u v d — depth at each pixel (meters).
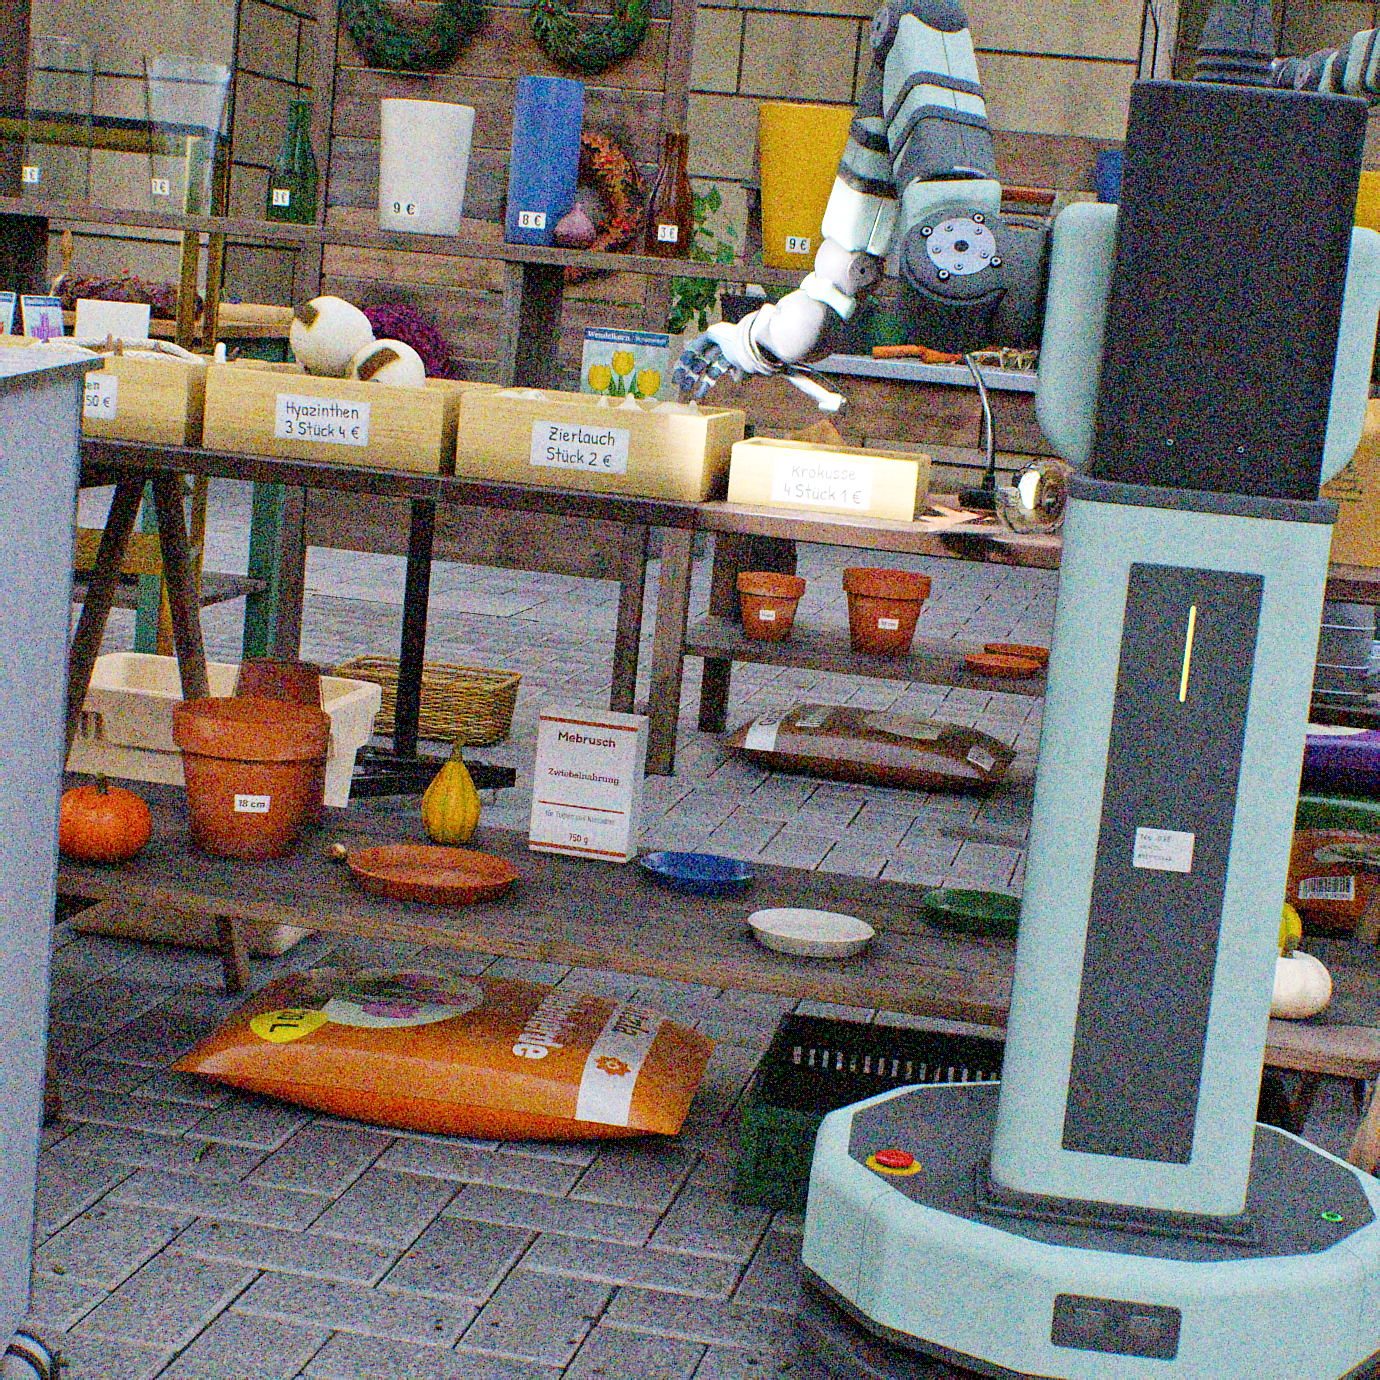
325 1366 2.384
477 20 5.525
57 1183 2.773
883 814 5.188
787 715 5.573
